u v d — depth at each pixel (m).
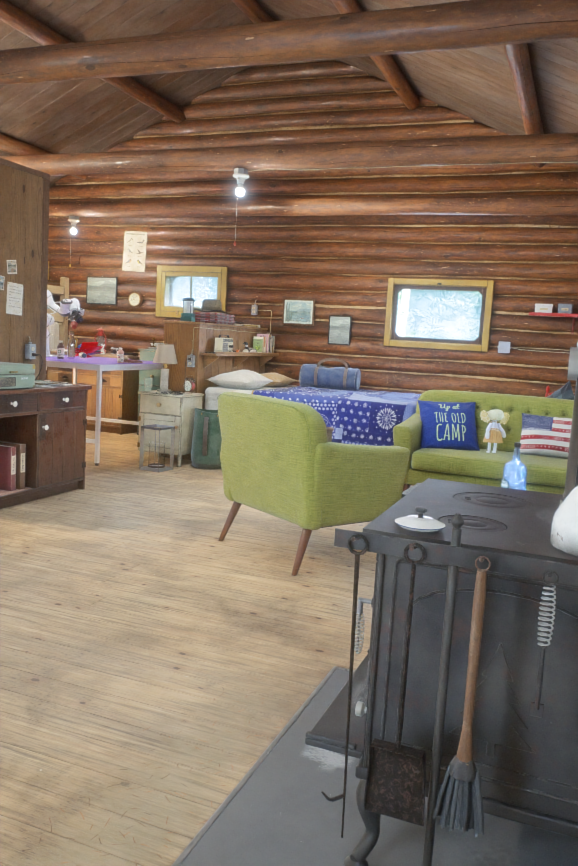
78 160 5.647
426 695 1.539
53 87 7.068
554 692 1.444
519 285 7.100
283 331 8.054
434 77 6.358
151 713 2.245
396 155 4.777
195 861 1.616
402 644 1.548
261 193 8.015
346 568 3.813
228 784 1.912
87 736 2.099
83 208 7.778
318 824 1.765
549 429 5.017
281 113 7.845
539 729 1.461
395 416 6.105
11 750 2.006
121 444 7.514
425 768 1.423
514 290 7.128
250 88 7.904
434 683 1.530
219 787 1.897
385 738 1.581
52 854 1.620
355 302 7.710
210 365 6.914
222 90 8.023
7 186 4.930
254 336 7.683
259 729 2.190
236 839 1.695
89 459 6.542
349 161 4.900
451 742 1.529
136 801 1.820
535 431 5.054
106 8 6.248
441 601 1.509
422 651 1.534
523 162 4.551
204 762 2.004
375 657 1.563
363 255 7.647
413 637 1.538
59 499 4.957
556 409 5.153
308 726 2.212
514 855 1.697
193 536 4.245
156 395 6.410
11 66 3.574
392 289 7.521
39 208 5.232
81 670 2.499
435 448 5.141
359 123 7.543
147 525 4.426
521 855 1.699
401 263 7.500
